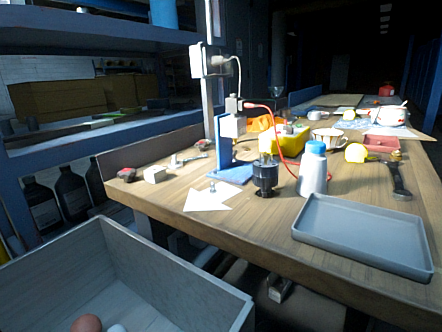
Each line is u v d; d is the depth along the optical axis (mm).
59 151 570
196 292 383
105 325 486
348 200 396
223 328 371
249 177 539
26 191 770
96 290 558
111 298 547
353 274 274
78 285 517
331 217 380
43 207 810
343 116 1133
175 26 1051
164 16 1010
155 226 615
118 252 533
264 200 450
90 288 544
